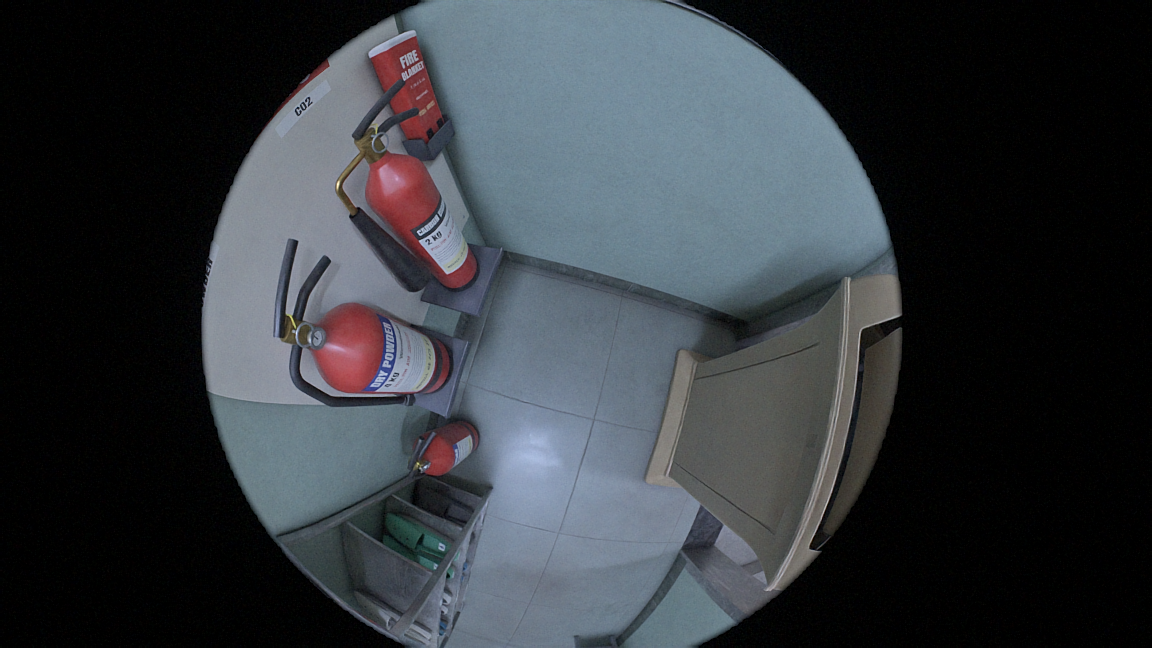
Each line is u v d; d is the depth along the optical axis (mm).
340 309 273
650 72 233
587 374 994
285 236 191
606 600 708
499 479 888
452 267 513
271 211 148
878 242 165
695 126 303
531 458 912
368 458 492
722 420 607
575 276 1083
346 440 408
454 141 478
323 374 249
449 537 542
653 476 848
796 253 454
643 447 921
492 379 986
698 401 792
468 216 750
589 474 896
